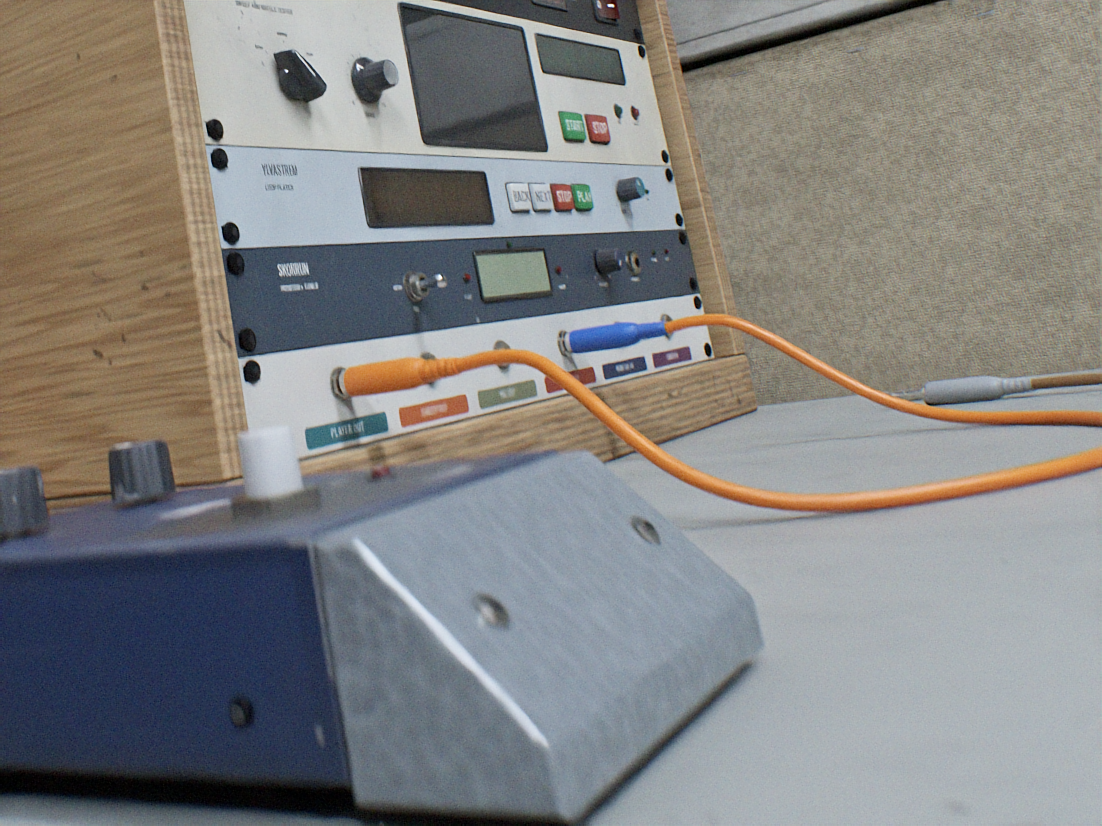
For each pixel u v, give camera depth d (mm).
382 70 641
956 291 891
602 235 813
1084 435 535
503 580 232
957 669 252
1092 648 252
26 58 583
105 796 259
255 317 549
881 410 769
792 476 553
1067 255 851
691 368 837
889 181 922
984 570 329
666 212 896
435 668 209
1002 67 881
